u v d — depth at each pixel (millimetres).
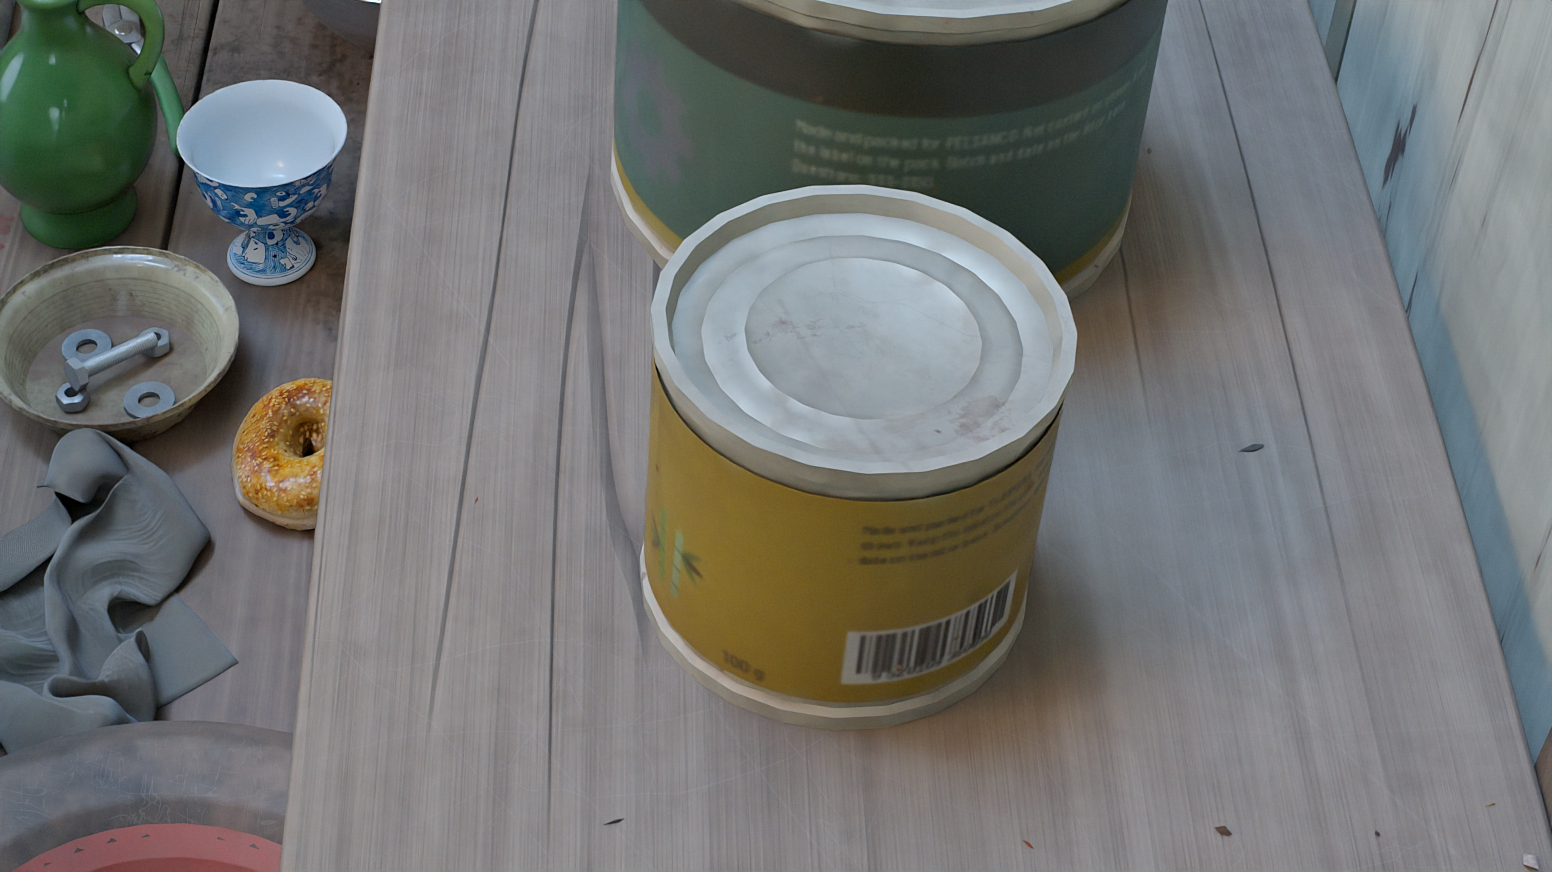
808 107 418
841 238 391
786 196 392
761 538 367
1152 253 472
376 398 435
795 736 390
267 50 1741
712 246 386
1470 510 467
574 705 392
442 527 416
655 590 399
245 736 1194
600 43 507
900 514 359
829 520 360
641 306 455
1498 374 453
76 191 1533
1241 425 442
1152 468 434
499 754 384
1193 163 492
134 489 1426
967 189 428
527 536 415
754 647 383
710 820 378
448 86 495
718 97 426
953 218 392
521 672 396
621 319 452
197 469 1466
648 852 373
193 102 1706
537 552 413
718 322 376
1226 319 461
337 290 1577
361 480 422
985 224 390
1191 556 420
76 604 1372
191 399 1450
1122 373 450
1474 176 468
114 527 1412
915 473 353
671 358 366
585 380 441
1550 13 427
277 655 1374
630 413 436
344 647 397
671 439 372
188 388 1505
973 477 360
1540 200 433
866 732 391
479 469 425
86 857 1154
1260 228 479
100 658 1355
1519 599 440
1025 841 378
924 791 384
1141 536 423
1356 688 402
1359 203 486
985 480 362
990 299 383
